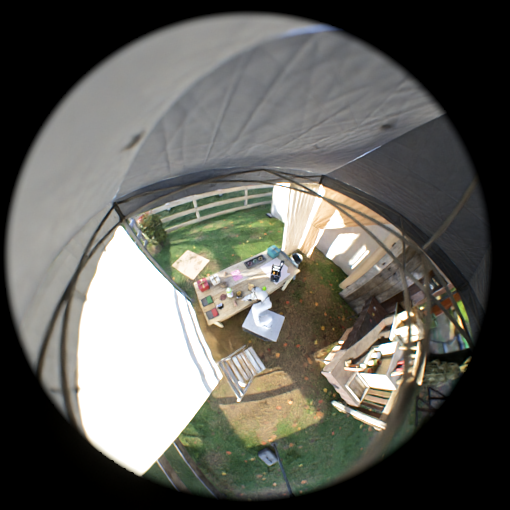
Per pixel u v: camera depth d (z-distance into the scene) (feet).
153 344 1.663
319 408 2.308
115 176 0.753
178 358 2.173
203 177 2.786
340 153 1.900
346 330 5.058
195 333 4.441
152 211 8.861
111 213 1.611
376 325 3.284
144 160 1.038
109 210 1.428
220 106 0.643
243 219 13.606
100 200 0.788
